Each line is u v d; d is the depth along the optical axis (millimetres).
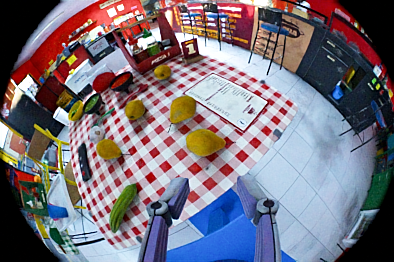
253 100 329
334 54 545
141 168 279
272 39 1161
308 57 939
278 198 763
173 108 283
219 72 401
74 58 1129
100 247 552
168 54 461
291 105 310
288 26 781
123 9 1879
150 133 321
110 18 1913
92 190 257
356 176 544
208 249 176
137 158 292
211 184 247
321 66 850
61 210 163
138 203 238
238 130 295
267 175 871
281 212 697
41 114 899
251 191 60
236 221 206
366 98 397
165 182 259
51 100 1204
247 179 75
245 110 317
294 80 1308
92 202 238
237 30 1453
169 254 171
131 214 224
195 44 388
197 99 351
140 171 276
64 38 1140
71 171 461
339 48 412
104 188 260
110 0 1125
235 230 195
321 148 865
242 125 298
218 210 736
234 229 197
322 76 938
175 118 292
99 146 253
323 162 798
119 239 183
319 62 836
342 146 797
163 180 261
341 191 571
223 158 270
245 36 1462
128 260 515
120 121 356
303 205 670
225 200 819
